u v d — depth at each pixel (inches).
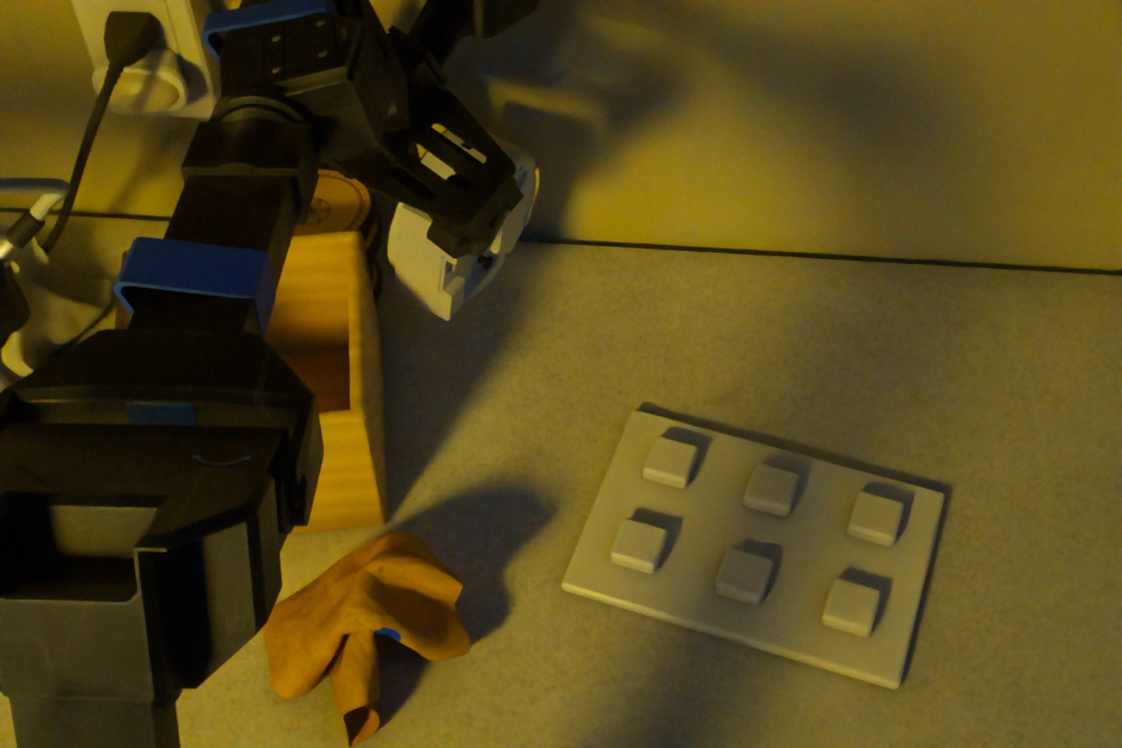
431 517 35.66
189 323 20.37
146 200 41.71
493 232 30.65
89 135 33.94
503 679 33.09
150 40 34.54
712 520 35.04
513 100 37.42
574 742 32.16
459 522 35.55
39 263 39.70
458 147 31.09
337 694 32.04
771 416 37.17
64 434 18.51
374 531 35.46
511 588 34.45
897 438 36.68
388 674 33.23
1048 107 35.90
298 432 18.53
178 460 17.83
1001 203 38.56
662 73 36.25
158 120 39.20
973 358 38.10
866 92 36.09
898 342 38.47
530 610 34.10
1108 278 39.58
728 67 35.90
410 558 31.76
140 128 39.50
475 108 37.76
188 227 22.03
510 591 34.41
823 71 35.71
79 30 37.01
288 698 32.94
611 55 35.97
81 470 17.58
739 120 37.20
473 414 37.44
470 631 33.82
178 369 19.32
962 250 40.07
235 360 19.45
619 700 32.72
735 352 38.41
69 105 39.09
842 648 32.99
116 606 16.06
